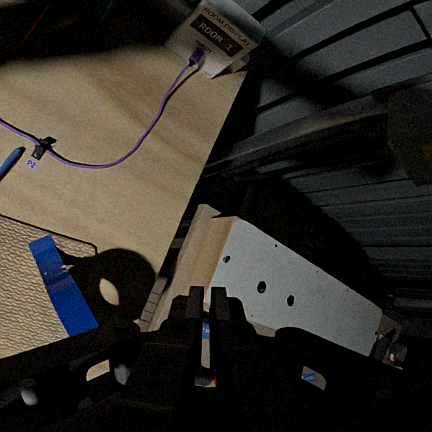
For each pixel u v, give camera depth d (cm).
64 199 34.0
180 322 9.5
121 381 8.7
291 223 99.3
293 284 50.1
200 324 10.5
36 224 32.0
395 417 5.6
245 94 84.7
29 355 6.7
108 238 36.9
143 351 7.1
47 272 30.0
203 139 45.5
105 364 35.2
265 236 47.0
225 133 108.5
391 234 128.5
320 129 45.0
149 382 5.8
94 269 35.6
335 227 147.5
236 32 35.5
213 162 70.5
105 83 37.2
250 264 45.0
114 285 36.9
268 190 91.7
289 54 54.7
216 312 11.0
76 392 7.0
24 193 31.3
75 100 35.0
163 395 5.4
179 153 43.1
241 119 154.7
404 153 29.1
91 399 7.7
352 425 5.9
